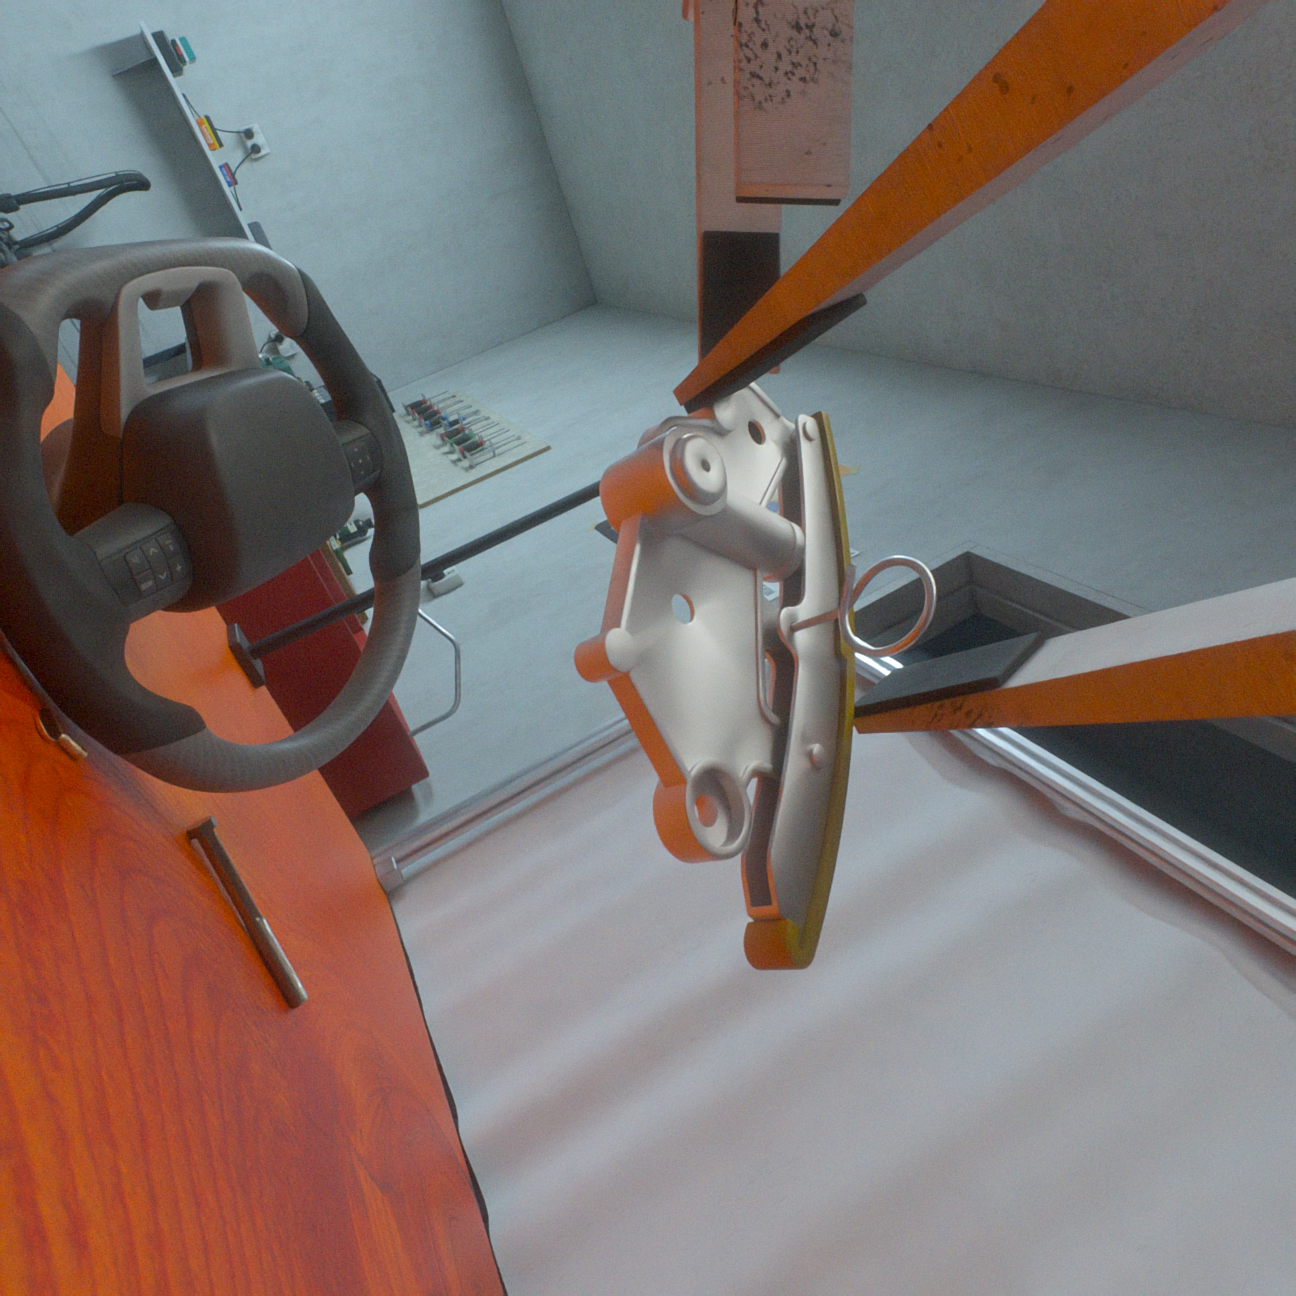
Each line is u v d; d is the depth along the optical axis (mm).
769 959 148
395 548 722
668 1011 970
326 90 4283
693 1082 908
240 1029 499
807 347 3359
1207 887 878
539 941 1103
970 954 924
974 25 2184
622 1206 826
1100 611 1674
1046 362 2447
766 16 156
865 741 1215
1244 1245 694
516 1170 900
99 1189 316
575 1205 833
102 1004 372
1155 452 2034
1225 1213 709
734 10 159
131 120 4050
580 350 4360
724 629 163
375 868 1241
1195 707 133
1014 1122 784
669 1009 972
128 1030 382
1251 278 1887
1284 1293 673
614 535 2535
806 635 174
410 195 4566
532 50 4378
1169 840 917
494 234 4781
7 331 439
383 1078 742
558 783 1345
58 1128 310
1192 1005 822
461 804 1295
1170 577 1669
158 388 547
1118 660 139
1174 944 867
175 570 516
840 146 154
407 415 4261
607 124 4041
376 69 4331
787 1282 738
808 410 2856
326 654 1604
